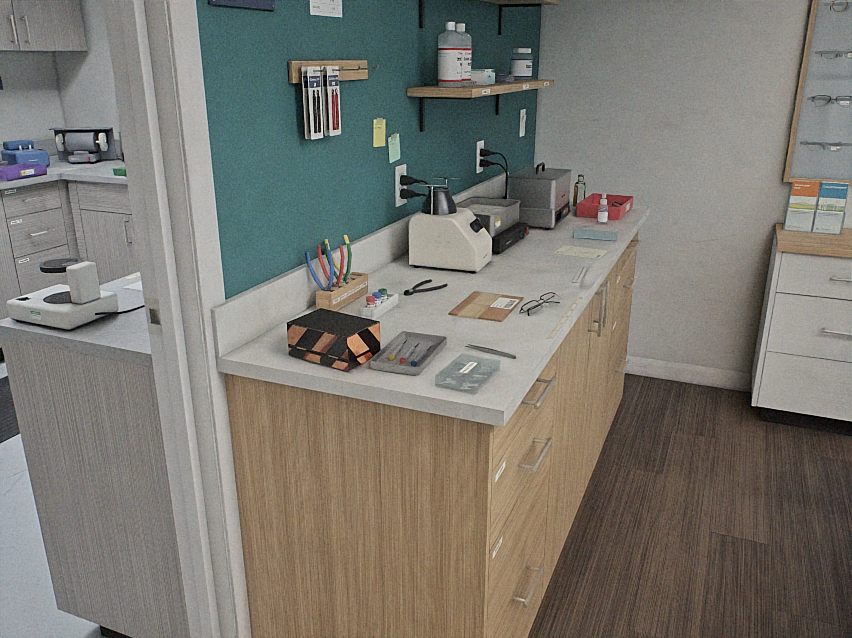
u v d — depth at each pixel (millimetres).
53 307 1615
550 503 1883
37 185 3716
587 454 2385
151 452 1586
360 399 1346
